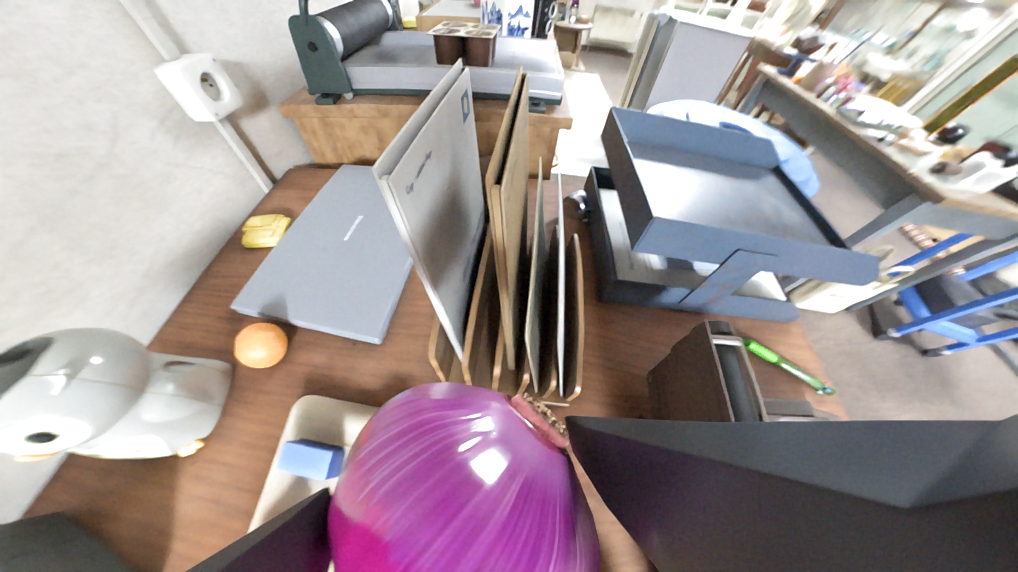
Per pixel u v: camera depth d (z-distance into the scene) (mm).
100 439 178
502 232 130
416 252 150
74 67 214
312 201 422
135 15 245
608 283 344
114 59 240
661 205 328
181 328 313
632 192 288
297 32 371
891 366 1146
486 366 305
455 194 203
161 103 289
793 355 343
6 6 172
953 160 842
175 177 319
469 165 233
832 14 1172
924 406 1038
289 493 222
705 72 1356
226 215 402
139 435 195
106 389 171
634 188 283
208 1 316
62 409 151
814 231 331
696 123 375
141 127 274
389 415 53
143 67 265
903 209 773
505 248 138
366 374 303
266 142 457
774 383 319
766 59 1528
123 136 259
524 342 284
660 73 1415
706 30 1205
